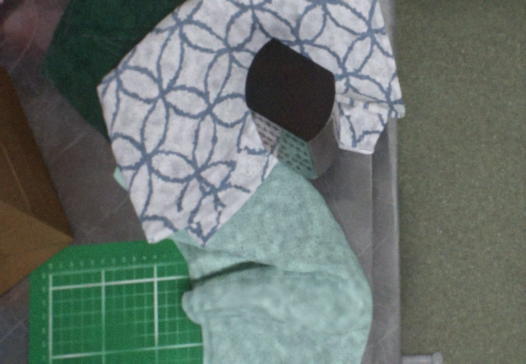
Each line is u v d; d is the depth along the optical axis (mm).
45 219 804
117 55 874
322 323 814
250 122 807
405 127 1817
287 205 841
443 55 1838
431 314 1765
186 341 852
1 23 898
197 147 833
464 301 1768
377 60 864
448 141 1813
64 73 872
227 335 839
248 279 816
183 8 841
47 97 888
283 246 823
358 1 827
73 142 882
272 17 842
